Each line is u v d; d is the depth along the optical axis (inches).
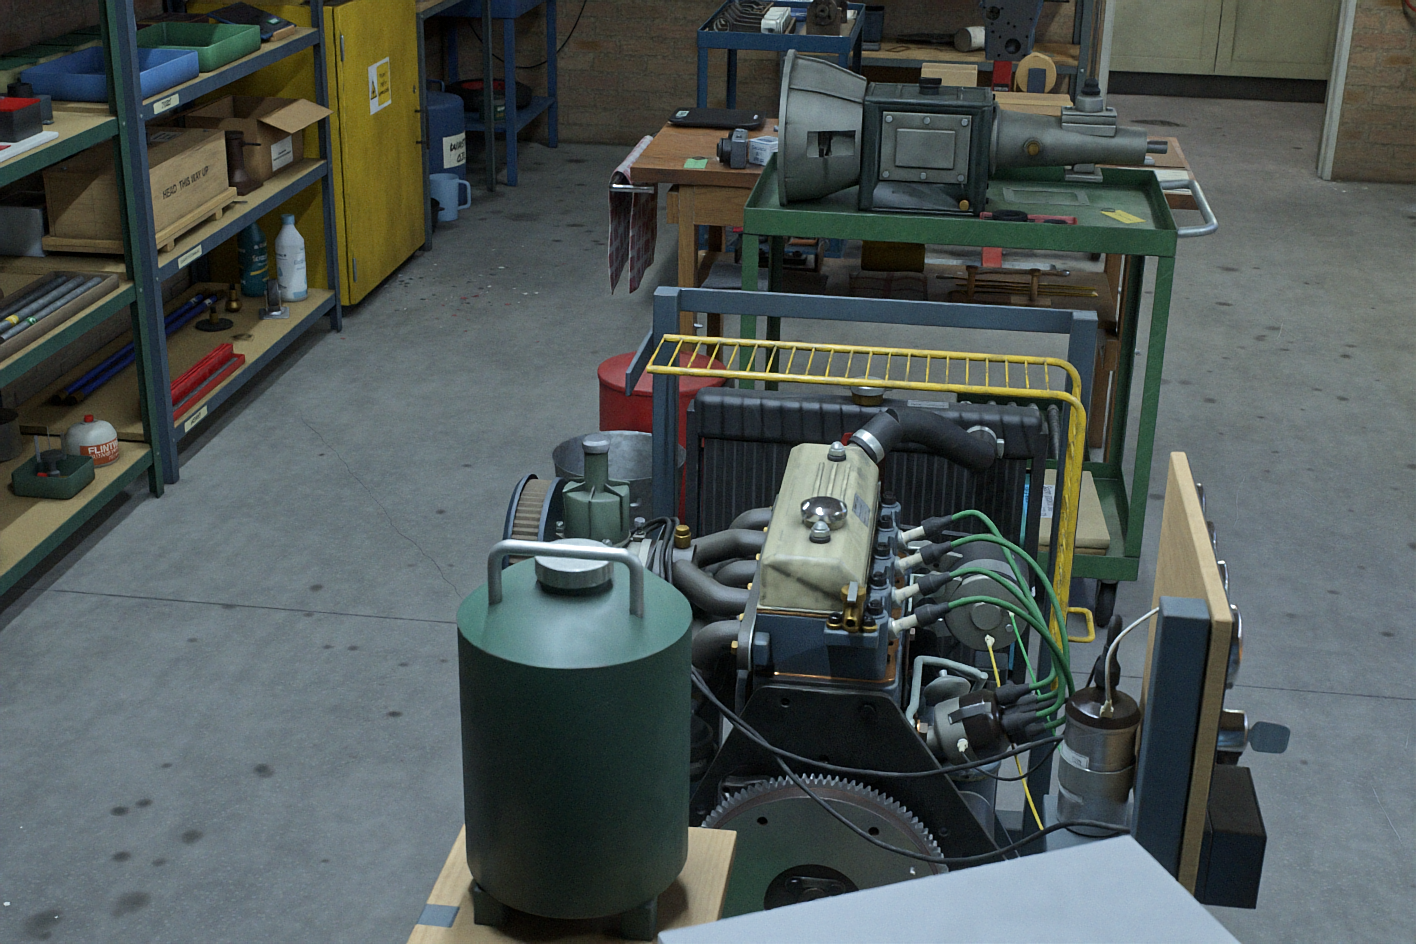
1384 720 128.93
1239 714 48.55
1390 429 184.16
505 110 270.46
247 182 185.14
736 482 90.39
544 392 189.46
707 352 179.47
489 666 49.04
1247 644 139.45
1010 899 35.25
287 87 202.23
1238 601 146.43
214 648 135.56
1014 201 140.46
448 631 138.87
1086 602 145.72
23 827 113.09
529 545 49.18
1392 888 109.90
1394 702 131.39
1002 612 78.33
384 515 159.08
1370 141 286.77
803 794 69.05
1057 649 70.95
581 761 49.30
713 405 88.78
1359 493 168.17
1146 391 131.97
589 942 52.34
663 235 249.63
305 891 107.50
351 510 159.95
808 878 70.54
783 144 132.63
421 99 232.20
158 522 156.73
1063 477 88.85
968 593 78.26
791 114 132.68
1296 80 352.58
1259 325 216.36
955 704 73.05
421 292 222.18
